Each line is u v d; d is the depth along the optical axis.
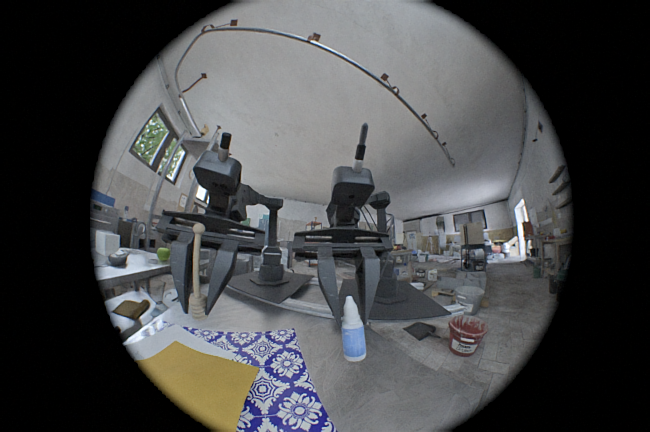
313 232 0.160
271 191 5.312
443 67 0.621
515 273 1.042
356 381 0.118
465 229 2.069
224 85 0.970
